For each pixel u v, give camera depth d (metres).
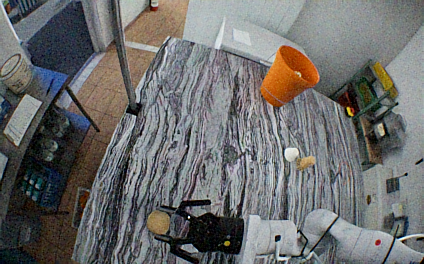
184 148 0.653
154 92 0.761
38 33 2.069
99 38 1.807
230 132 0.724
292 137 0.770
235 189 0.598
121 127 0.648
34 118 0.629
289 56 0.770
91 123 1.282
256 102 0.840
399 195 0.545
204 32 1.667
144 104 0.720
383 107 1.100
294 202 0.593
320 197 0.615
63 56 1.861
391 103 0.904
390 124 0.765
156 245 0.447
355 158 0.784
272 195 0.602
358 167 0.749
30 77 0.711
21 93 0.673
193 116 0.732
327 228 0.165
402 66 0.752
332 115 0.938
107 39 1.902
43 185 0.786
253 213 0.555
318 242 0.166
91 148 1.367
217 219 0.260
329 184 0.658
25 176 0.731
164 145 0.645
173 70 0.850
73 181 1.173
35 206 0.924
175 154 0.634
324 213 0.198
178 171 0.602
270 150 0.711
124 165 0.575
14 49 0.630
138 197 0.526
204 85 0.833
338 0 0.872
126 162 0.582
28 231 0.648
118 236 0.436
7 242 0.394
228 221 0.243
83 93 1.635
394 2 0.434
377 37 0.879
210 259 0.442
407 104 0.694
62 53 1.887
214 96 0.808
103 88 1.713
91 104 1.589
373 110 1.202
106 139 1.443
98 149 1.378
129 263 0.389
